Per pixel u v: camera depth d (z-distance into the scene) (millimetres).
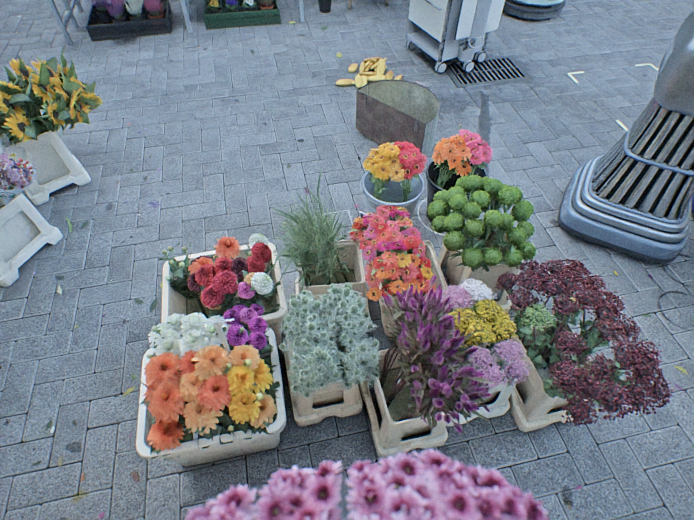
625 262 2089
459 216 1549
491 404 1576
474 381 1203
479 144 1958
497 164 2537
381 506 556
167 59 3300
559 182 2441
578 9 3841
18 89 2026
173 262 1640
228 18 3570
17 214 1974
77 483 1496
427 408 1251
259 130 2740
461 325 1353
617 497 1469
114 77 3134
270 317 1550
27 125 1998
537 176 2473
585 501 1462
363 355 1255
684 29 1591
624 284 2010
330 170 2507
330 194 2388
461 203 1554
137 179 2457
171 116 2836
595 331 1417
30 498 1467
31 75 1988
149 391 1241
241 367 1245
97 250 2136
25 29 3602
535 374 1470
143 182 2441
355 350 1259
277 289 1627
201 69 3203
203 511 609
